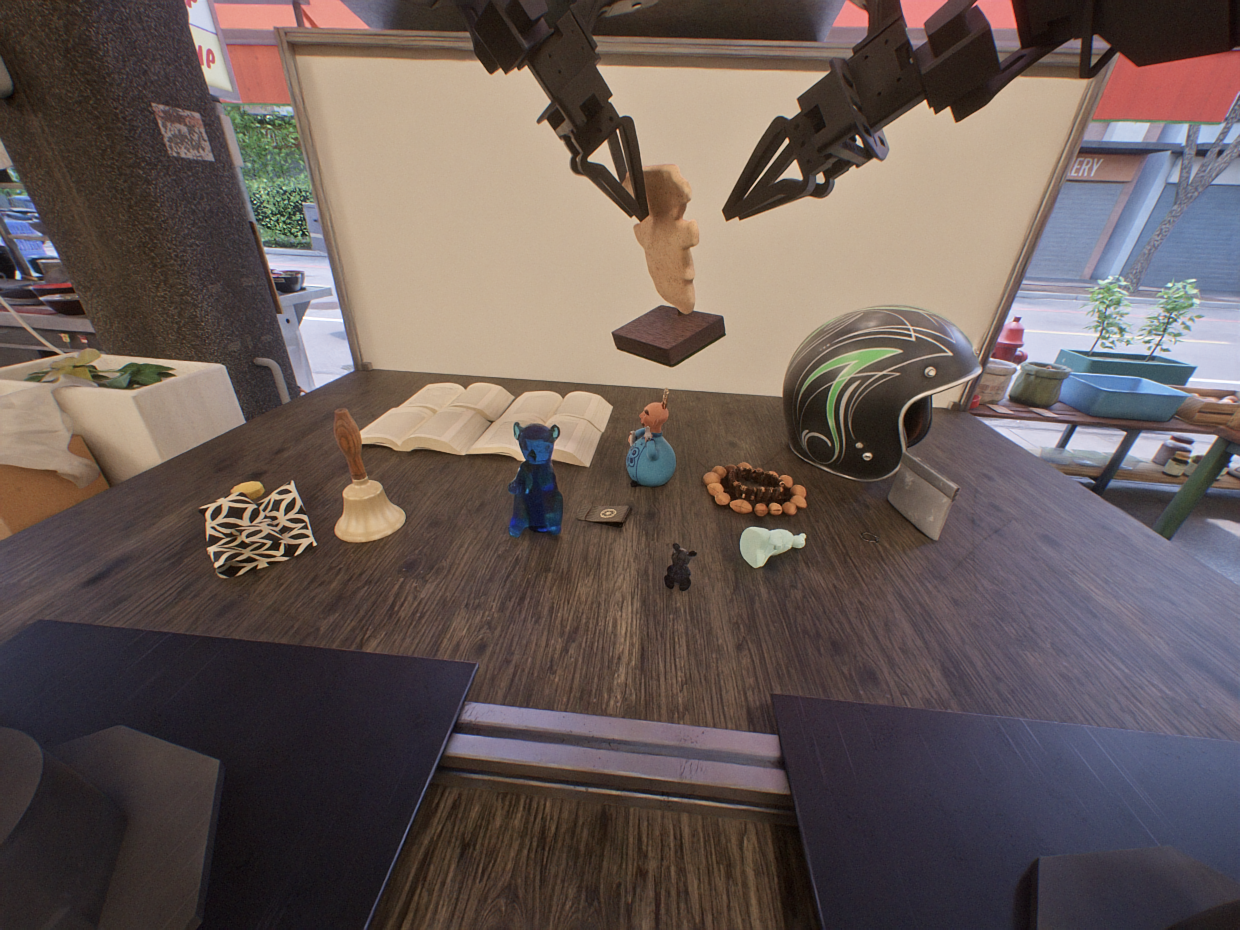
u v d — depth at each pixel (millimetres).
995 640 482
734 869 302
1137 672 454
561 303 1073
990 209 920
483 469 752
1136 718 410
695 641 464
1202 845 285
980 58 272
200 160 1314
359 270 1076
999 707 414
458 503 662
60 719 323
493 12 333
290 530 579
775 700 358
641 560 569
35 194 1199
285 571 526
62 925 213
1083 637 490
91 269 1276
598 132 377
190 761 294
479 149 944
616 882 294
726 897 289
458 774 331
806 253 982
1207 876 264
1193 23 217
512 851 306
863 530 646
